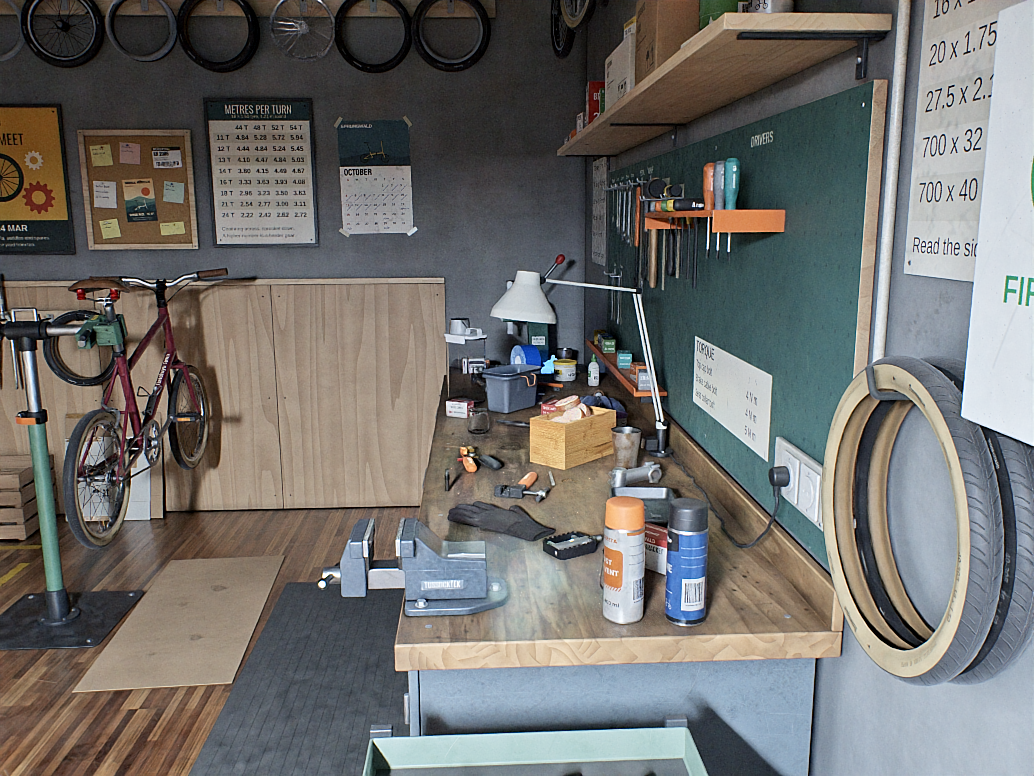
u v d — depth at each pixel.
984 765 1.018
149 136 4.336
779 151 1.596
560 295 4.608
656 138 2.768
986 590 0.857
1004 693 0.977
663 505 1.985
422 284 4.550
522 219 4.522
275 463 4.691
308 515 4.641
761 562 1.659
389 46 4.326
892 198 1.194
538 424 2.316
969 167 1.021
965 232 1.031
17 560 4.044
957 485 0.878
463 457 2.402
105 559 4.050
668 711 1.422
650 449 2.399
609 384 3.455
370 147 4.412
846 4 1.359
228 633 3.308
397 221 4.489
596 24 4.039
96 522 4.550
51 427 4.590
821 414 1.420
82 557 4.076
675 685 1.414
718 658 1.376
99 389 4.565
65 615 3.428
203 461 4.668
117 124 4.328
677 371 2.425
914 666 0.965
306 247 4.491
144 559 4.048
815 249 1.435
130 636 3.288
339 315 4.558
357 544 1.425
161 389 3.632
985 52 0.986
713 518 1.904
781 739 1.443
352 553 1.428
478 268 4.558
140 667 3.059
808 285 1.467
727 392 1.947
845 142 1.314
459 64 4.241
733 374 1.900
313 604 3.555
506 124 4.427
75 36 4.241
